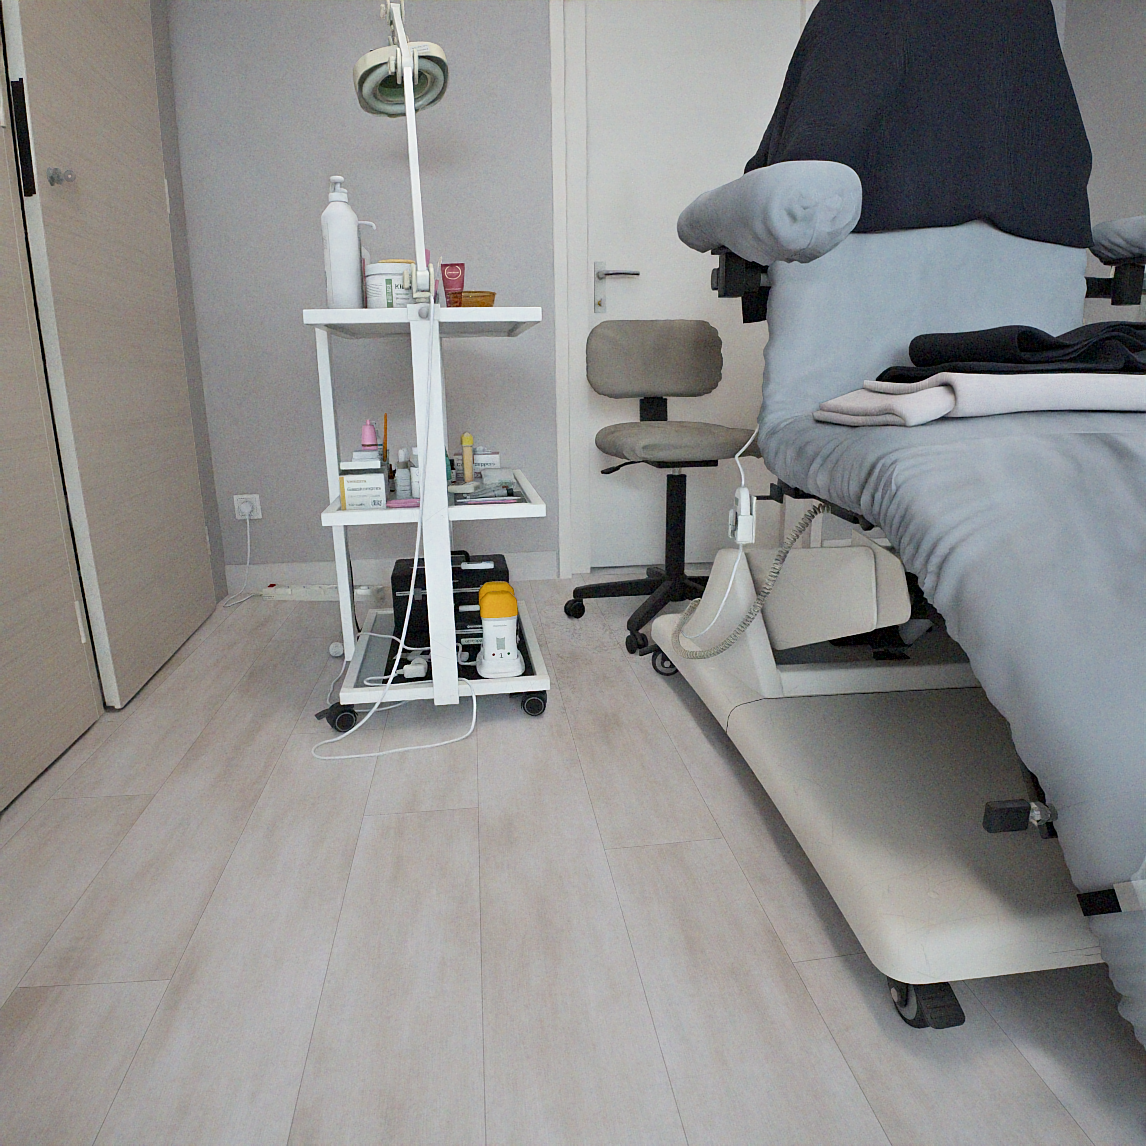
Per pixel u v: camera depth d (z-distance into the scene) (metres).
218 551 2.479
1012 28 1.194
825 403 1.191
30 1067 0.760
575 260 2.489
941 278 1.274
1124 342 1.001
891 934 0.788
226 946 0.950
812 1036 0.808
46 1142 0.678
